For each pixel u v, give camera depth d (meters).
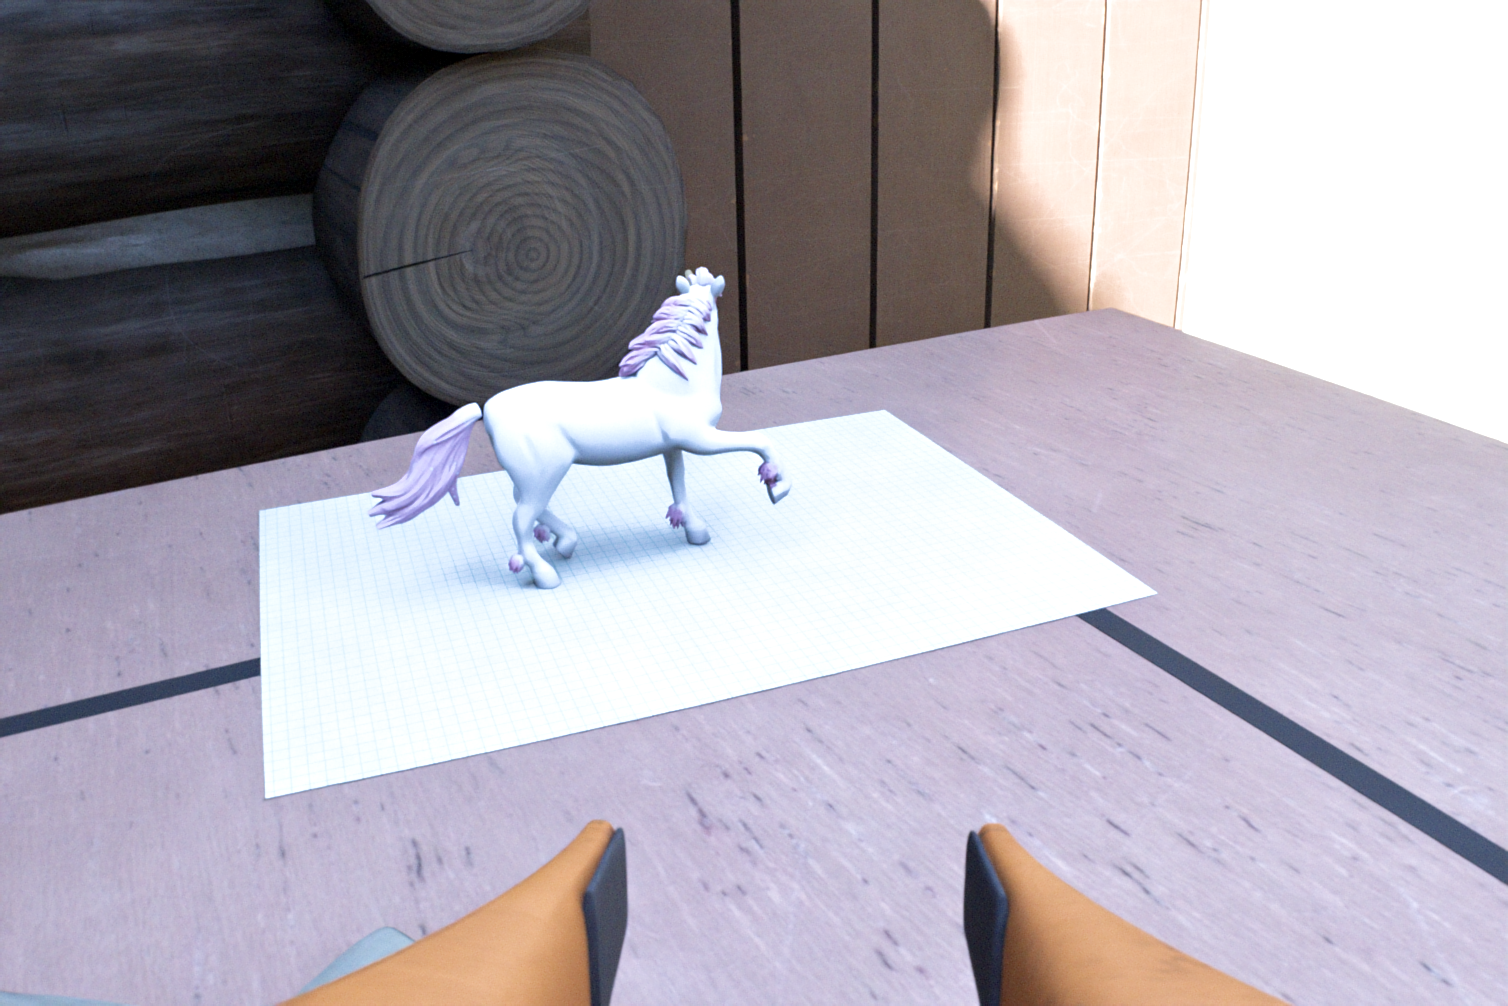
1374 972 0.244
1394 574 0.416
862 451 0.540
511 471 0.404
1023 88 1.091
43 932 0.264
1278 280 1.172
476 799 0.315
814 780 0.320
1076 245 1.186
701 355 0.418
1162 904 0.270
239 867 0.289
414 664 0.379
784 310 1.056
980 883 0.119
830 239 1.052
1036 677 0.364
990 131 1.091
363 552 0.456
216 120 0.679
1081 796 0.309
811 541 0.456
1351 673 0.357
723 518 0.477
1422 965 0.245
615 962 0.122
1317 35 1.062
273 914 0.273
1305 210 1.123
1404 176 1.019
